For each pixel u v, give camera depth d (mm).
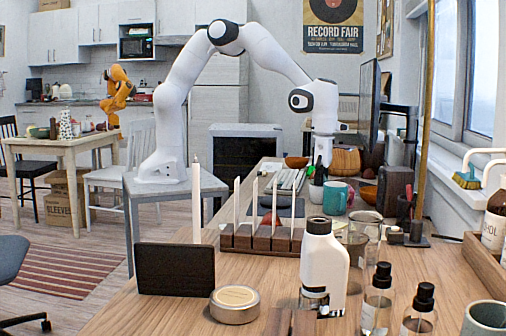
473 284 536
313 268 452
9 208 3635
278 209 1406
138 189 1541
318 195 1464
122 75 3489
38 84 5133
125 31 5015
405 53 2054
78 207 3217
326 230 449
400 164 1978
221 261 621
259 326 451
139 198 1494
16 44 4892
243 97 4756
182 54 1588
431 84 636
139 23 4797
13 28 4782
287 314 423
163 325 446
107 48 5289
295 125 3267
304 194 1609
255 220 666
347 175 1903
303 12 3085
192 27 4745
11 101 4925
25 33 5046
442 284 542
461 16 1372
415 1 1762
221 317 454
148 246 494
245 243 646
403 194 1248
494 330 282
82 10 4910
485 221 584
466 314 310
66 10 4943
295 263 618
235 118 4561
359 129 1827
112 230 3232
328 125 1402
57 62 5100
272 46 1481
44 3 5011
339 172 1898
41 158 5107
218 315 456
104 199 4067
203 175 1791
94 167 3748
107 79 3624
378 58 2803
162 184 1624
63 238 3008
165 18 4772
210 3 4657
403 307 487
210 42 1582
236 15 4640
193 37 1583
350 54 3094
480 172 1136
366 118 1543
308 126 2432
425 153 658
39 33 5064
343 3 3023
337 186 1408
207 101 4573
